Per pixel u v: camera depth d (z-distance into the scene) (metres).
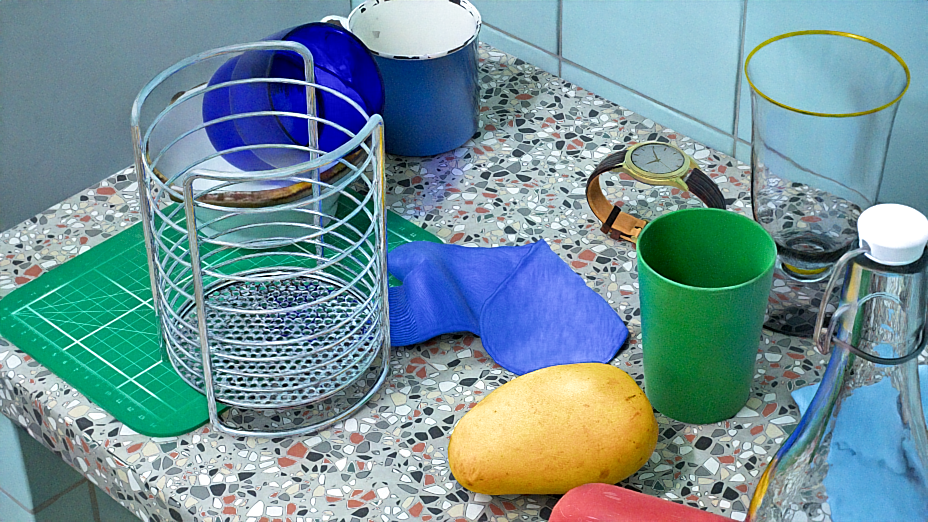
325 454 1.037
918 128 1.144
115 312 1.136
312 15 1.455
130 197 1.237
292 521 0.997
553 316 1.121
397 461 1.032
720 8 1.213
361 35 1.279
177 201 1.135
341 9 1.476
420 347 1.109
